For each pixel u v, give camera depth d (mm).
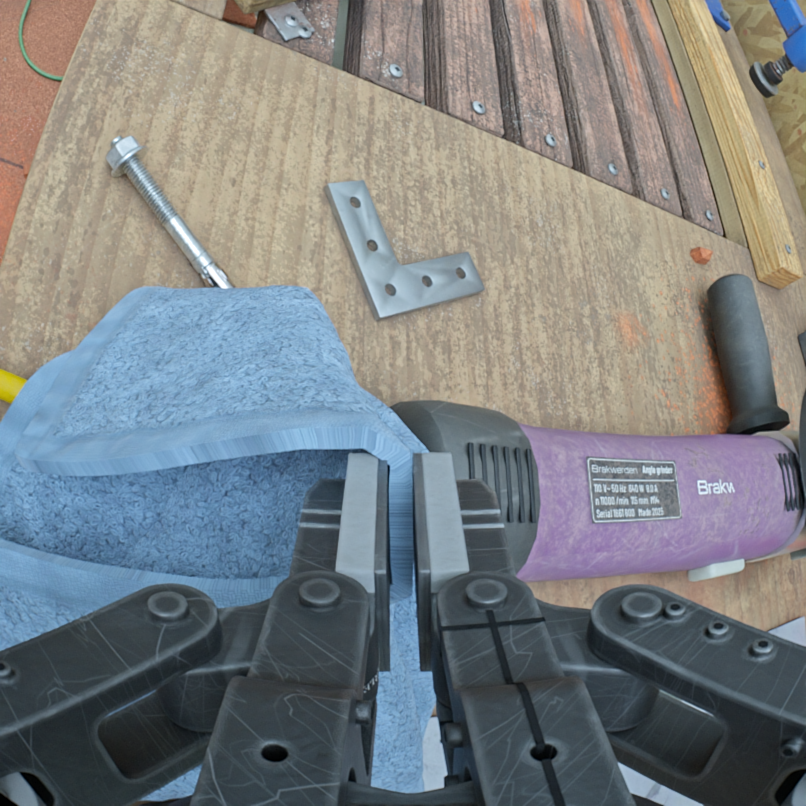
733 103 569
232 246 253
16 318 187
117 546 150
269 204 273
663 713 67
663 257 423
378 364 265
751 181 522
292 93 311
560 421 304
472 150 365
